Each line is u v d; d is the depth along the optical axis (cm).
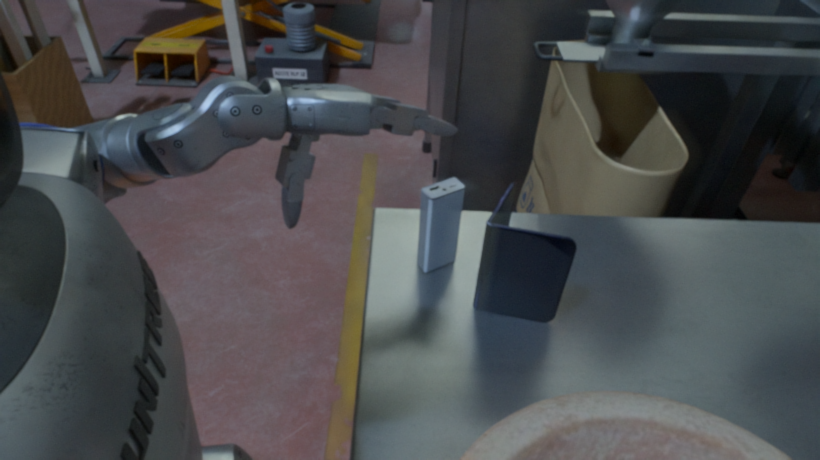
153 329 30.6
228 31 261.6
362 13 345.8
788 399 53.4
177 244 190.1
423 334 58.0
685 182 138.0
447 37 117.7
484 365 55.3
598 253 67.9
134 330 28.8
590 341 57.9
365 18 339.8
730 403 52.9
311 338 162.2
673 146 82.7
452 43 115.2
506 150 133.0
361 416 50.8
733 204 142.2
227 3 253.1
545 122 105.7
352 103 49.7
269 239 193.3
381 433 49.6
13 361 22.0
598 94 111.2
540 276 55.3
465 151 133.4
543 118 107.4
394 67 295.9
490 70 119.7
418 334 58.0
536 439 37.9
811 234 71.6
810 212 212.8
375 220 71.4
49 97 177.5
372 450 48.4
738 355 57.1
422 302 61.2
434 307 60.8
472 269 65.3
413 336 57.7
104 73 277.0
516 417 39.8
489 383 53.8
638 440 39.5
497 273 56.4
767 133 128.4
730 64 78.8
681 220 73.0
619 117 103.9
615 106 106.3
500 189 140.7
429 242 61.3
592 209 82.3
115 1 355.3
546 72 119.8
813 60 78.2
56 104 181.2
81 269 27.3
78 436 22.7
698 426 38.8
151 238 192.0
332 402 146.8
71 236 28.3
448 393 52.8
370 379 53.8
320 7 357.1
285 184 52.4
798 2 95.6
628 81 100.4
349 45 304.3
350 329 164.9
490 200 143.1
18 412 21.2
